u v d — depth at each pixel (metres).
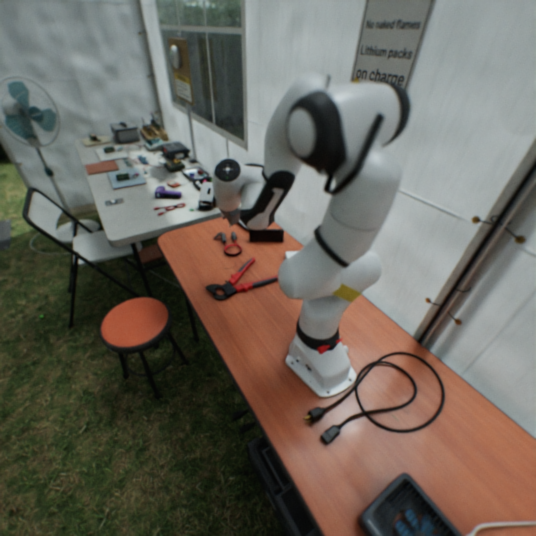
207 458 1.317
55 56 2.182
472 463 0.678
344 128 0.408
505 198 0.634
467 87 0.627
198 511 1.172
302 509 1.003
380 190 0.438
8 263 2.321
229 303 1.056
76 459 1.303
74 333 1.832
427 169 0.760
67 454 1.317
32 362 1.657
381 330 0.975
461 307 0.807
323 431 0.726
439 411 0.763
